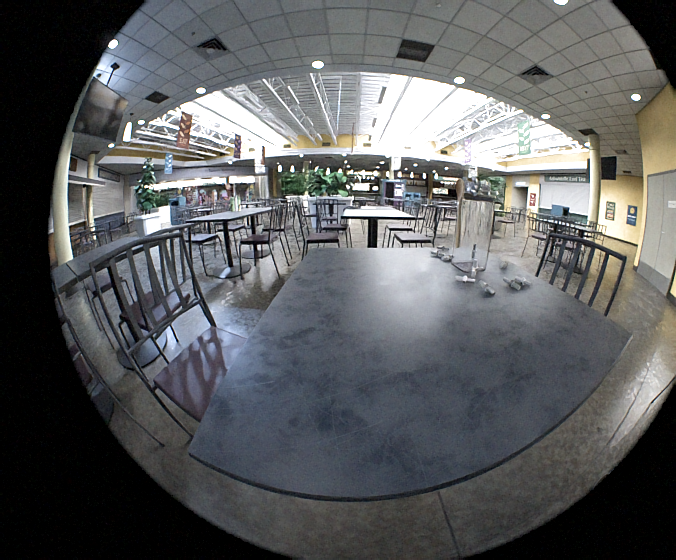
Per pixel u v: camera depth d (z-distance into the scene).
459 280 0.487
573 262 0.581
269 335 0.262
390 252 0.744
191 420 0.348
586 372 0.130
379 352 0.253
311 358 0.230
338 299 0.396
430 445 0.113
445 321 0.325
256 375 0.181
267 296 1.663
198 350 0.419
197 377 0.319
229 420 0.106
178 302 0.633
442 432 0.127
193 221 1.588
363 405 0.165
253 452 0.082
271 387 0.169
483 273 0.542
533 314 0.310
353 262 0.624
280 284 1.935
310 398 0.167
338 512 0.184
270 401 0.150
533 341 0.236
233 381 0.159
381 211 2.461
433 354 0.246
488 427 0.120
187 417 0.349
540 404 0.123
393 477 0.082
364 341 0.275
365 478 0.081
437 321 0.326
